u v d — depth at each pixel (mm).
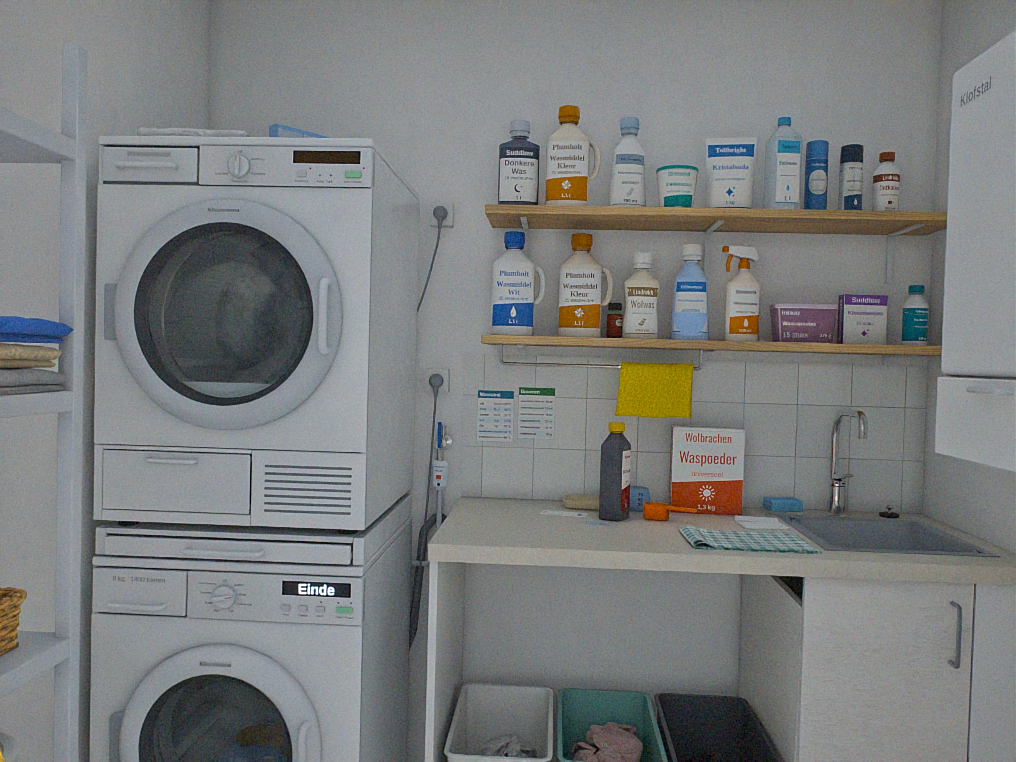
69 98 1202
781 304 2166
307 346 1697
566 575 2391
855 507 2331
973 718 1758
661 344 2111
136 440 1765
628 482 2122
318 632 1752
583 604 2390
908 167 2307
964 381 1441
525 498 2385
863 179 2315
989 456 1351
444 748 1890
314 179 1725
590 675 2394
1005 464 1303
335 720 1754
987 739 1757
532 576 2397
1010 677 1751
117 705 1782
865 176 2315
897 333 2320
